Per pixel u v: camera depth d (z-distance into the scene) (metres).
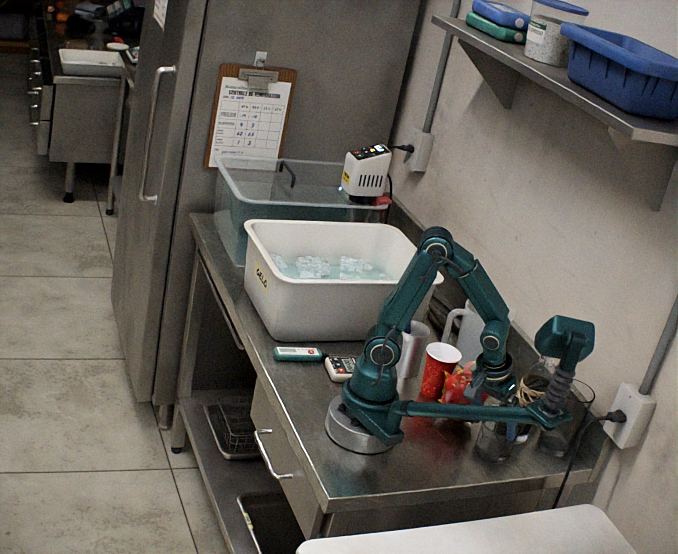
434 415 1.551
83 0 5.971
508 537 1.558
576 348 1.306
